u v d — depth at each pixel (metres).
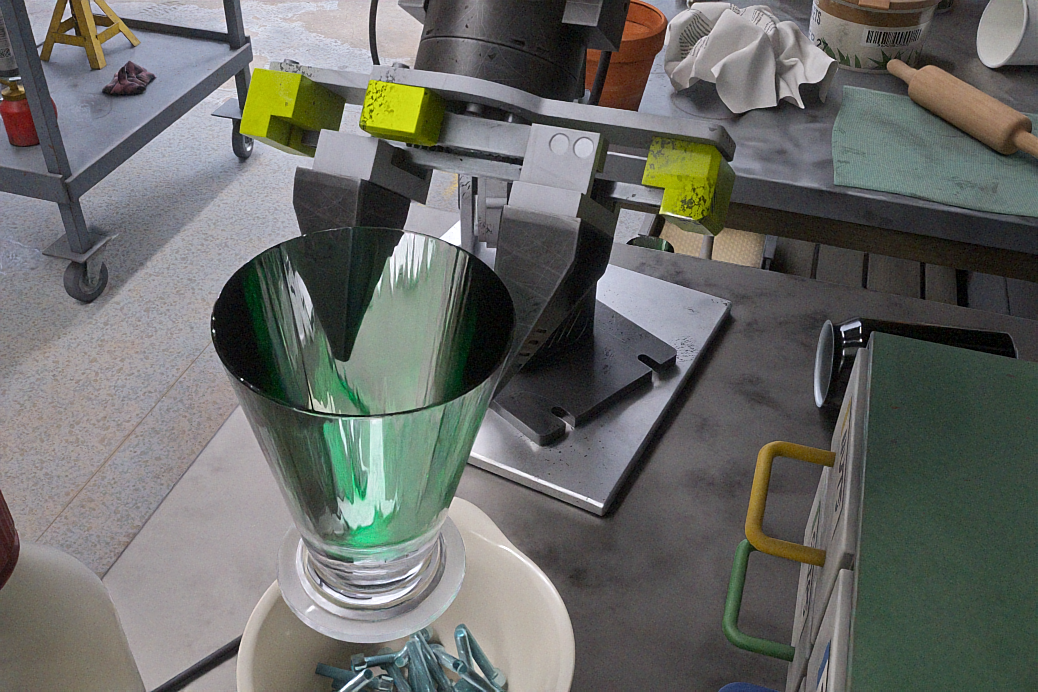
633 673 0.526
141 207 2.520
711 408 0.685
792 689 0.437
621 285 0.774
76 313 2.183
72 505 1.765
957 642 0.335
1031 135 1.008
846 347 0.646
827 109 1.110
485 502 0.614
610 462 0.628
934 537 0.370
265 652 0.455
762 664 0.532
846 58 1.183
